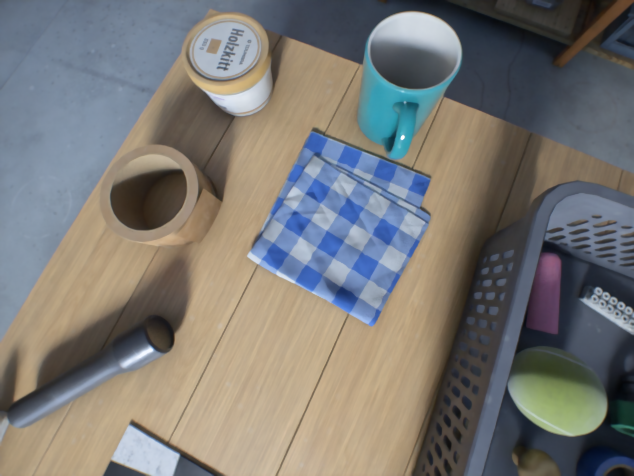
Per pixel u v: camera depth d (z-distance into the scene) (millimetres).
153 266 292
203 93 329
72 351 278
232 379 269
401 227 287
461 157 304
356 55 1230
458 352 249
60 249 298
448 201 295
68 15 1324
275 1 1299
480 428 166
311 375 267
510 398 254
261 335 275
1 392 272
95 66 1262
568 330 264
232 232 296
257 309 280
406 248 283
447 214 293
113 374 248
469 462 163
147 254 294
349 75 327
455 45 224
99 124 1204
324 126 316
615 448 244
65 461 259
